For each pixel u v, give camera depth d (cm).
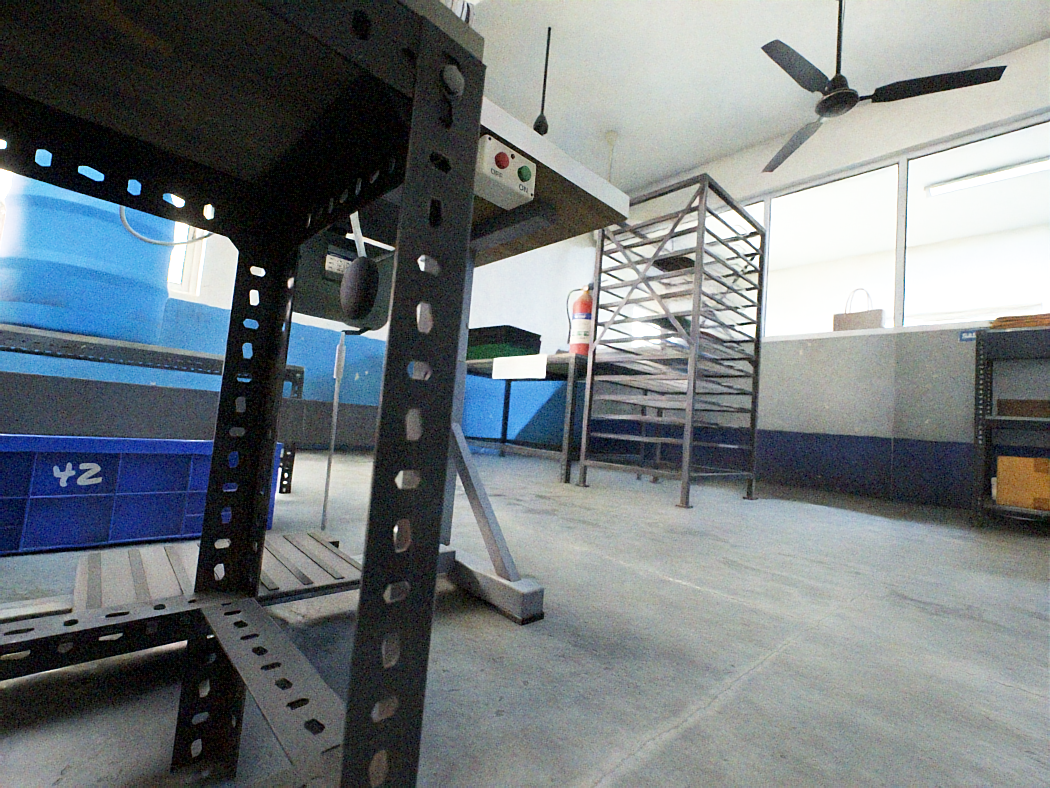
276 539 76.1
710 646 71.4
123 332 134.7
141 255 137.8
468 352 366.5
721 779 43.6
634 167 473.6
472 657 62.0
